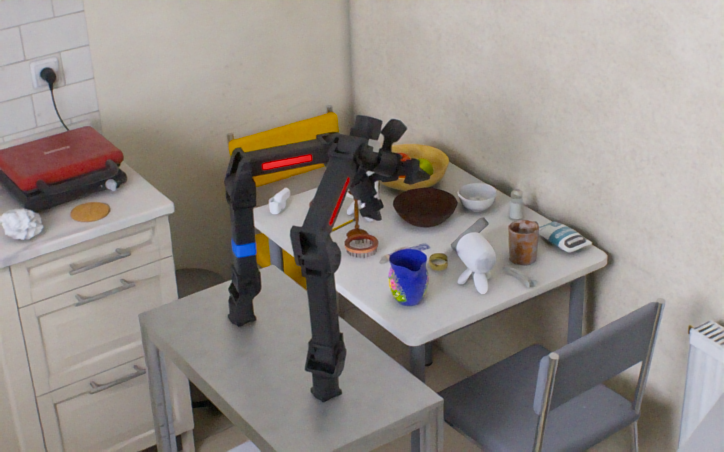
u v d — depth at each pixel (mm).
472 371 4141
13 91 3541
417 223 3461
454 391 3279
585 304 3528
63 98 3638
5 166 3325
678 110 2998
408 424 2864
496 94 3572
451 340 4192
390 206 3603
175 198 3997
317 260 2716
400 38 3891
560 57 3294
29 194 3294
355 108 4247
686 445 2501
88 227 3239
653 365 3364
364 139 2789
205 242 4134
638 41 3038
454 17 3626
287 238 3462
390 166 2885
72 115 3676
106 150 3377
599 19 3128
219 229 4145
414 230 3481
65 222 3266
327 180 2740
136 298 3447
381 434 2824
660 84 3021
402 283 3100
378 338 4345
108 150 3377
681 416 3182
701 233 3061
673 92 2994
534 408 2919
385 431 2829
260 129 4078
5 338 3260
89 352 3433
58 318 3333
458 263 3323
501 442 3096
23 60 3524
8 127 3576
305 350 3078
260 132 3903
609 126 3218
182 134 3916
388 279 3140
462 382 3312
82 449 3549
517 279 3247
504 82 3525
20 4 3452
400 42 3898
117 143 3798
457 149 3818
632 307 3363
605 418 3166
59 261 3268
